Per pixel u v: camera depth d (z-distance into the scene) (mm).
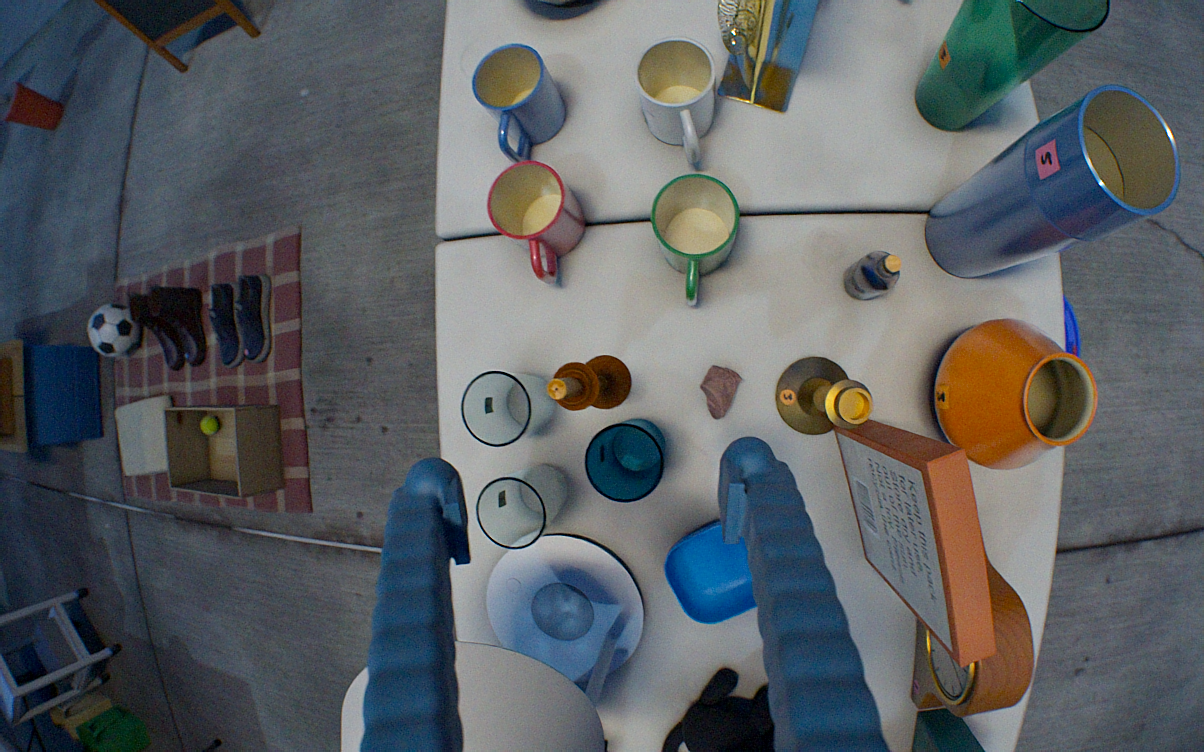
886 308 497
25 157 1952
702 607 522
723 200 461
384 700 132
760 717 475
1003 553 475
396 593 179
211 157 1568
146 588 1720
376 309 1429
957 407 401
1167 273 996
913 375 493
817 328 511
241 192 1535
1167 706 986
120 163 1702
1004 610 366
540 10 557
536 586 558
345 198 1445
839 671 137
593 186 551
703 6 520
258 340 1461
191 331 1521
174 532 1654
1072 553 1078
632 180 543
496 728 259
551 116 519
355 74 1435
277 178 1500
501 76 511
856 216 501
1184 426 994
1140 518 1030
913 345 492
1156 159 232
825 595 170
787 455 521
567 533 567
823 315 510
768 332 521
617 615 543
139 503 1700
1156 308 1009
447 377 589
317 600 1512
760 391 524
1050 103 1051
